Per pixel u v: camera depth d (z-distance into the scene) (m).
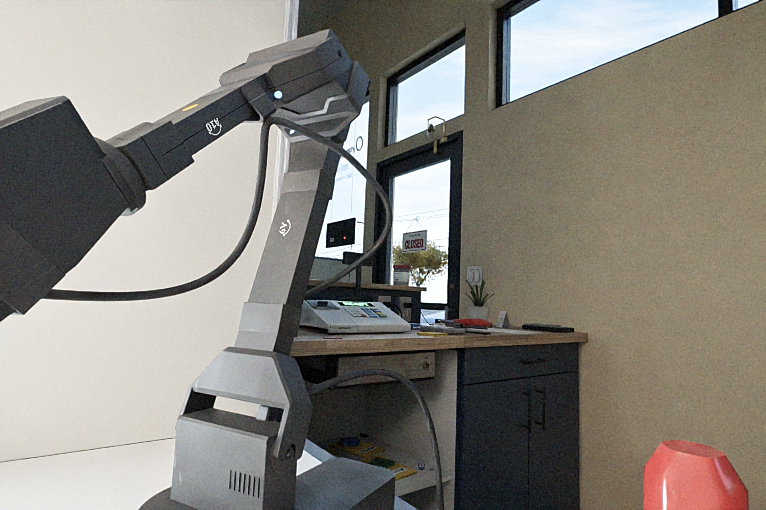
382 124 3.607
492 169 2.568
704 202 1.700
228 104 0.287
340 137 0.398
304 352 1.145
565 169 2.190
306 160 0.394
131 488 0.510
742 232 1.596
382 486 0.420
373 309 1.591
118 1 0.682
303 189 0.379
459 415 1.556
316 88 0.336
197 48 0.749
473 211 2.657
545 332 1.922
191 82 0.740
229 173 0.769
